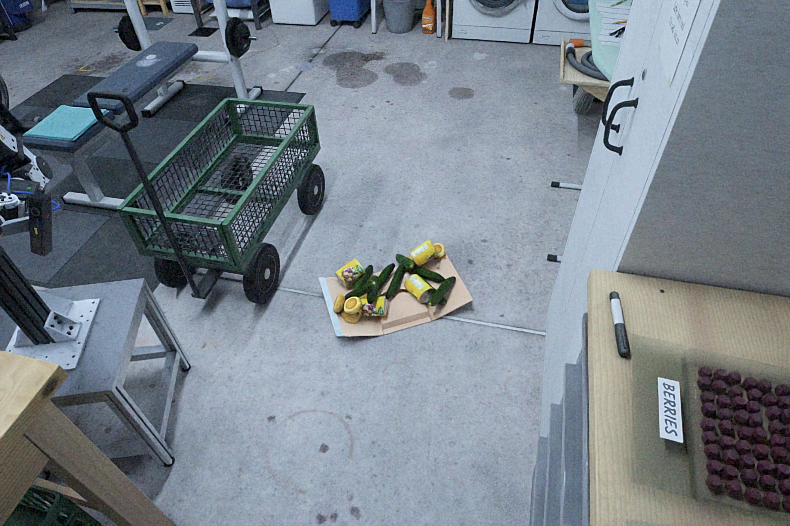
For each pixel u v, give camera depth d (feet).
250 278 6.378
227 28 9.394
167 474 5.291
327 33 13.689
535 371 6.035
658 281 3.042
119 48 13.548
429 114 10.400
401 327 6.546
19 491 2.876
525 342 6.335
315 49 12.950
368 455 5.377
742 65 2.151
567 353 4.439
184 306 6.941
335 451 5.420
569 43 8.884
